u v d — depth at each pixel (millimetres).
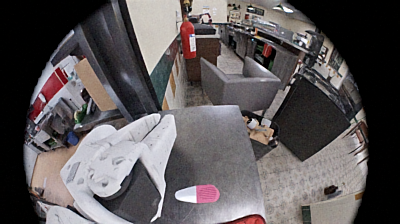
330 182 926
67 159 1438
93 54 142
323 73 2575
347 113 362
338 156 1074
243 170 294
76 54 185
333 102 444
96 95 362
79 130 513
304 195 951
